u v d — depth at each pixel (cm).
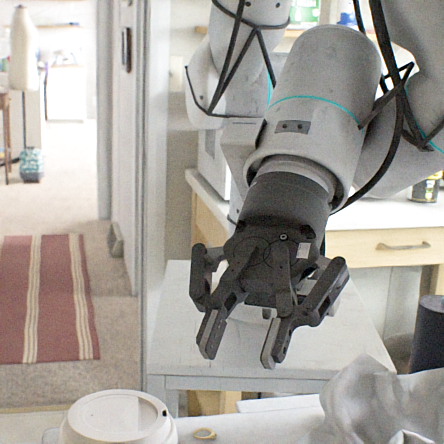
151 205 223.1
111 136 454.8
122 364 277.5
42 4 857.7
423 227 183.1
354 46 69.2
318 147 61.4
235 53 94.4
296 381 96.4
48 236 430.1
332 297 56.5
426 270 253.1
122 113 384.0
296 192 59.8
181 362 96.5
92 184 567.0
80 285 354.9
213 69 97.3
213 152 190.2
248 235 61.1
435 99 63.3
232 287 58.0
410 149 67.3
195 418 76.3
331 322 111.0
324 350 101.4
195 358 97.8
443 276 245.5
